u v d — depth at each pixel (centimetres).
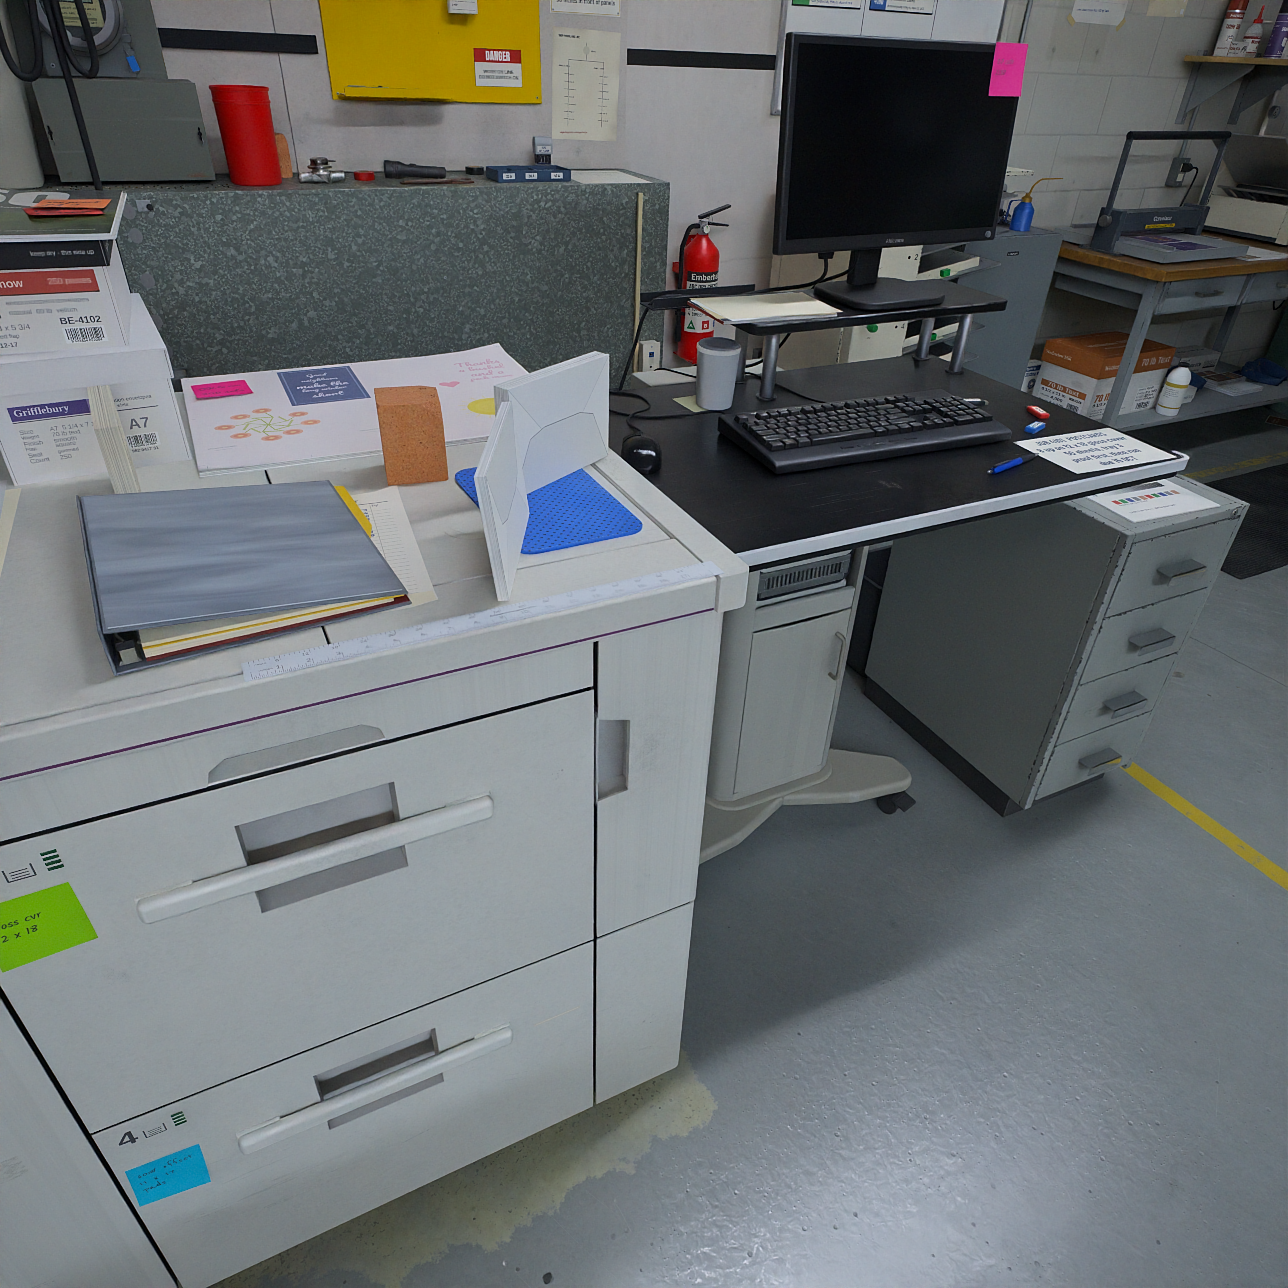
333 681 79.1
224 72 228.2
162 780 78.4
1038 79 340.3
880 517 121.5
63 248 97.6
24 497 102.8
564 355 276.5
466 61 250.0
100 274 100.6
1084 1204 138.4
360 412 127.9
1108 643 178.0
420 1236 131.0
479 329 260.5
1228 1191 140.9
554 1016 125.0
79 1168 98.5
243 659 78.3
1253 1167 144.1
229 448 115.1
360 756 86.7
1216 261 338.1
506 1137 136.2
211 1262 118.5
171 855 82.8
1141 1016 166.1
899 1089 152.4
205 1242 115.7
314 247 230.4
